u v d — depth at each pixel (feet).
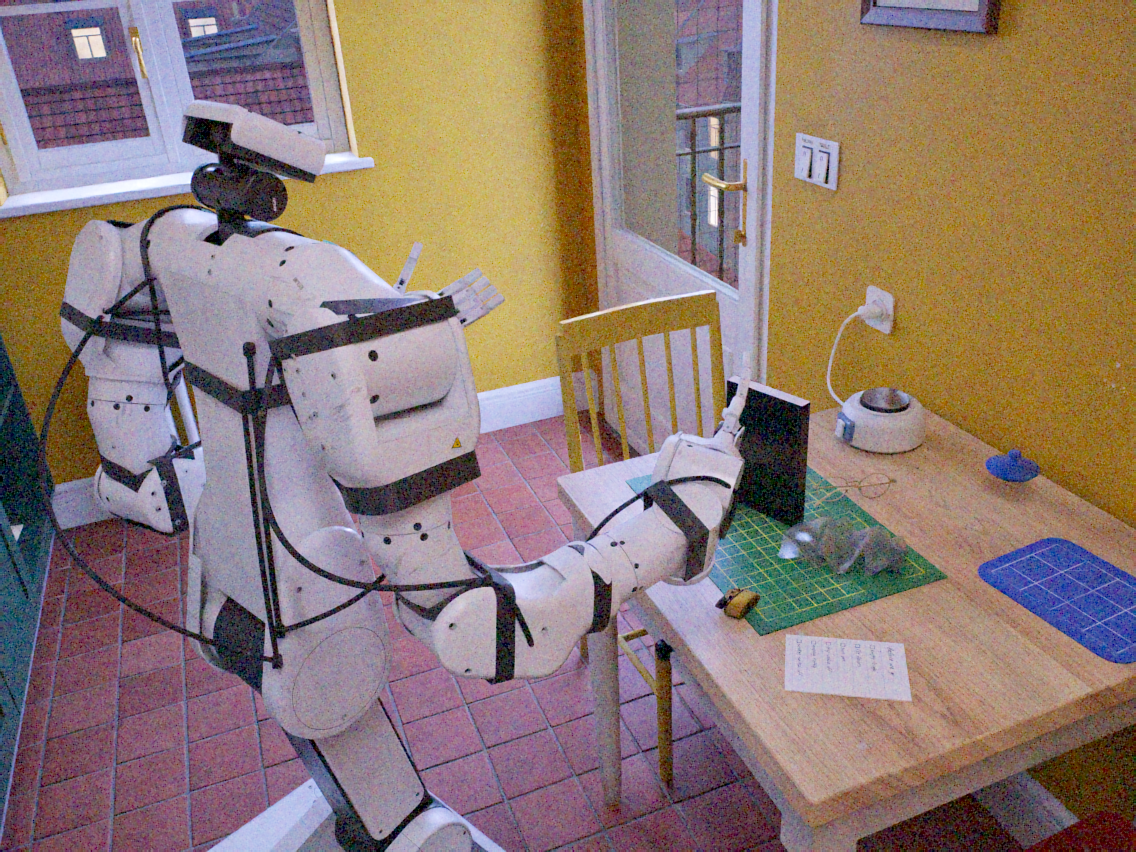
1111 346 4.630
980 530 4.739
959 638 4.042
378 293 2.873
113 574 9.309
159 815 6.629
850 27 5.891
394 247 10.263
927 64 5.354
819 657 3.979
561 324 6.561
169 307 3.350
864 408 5.485
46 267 9.094
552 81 10.165
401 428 2.742
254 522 3.181
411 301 2.848
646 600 4.469
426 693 7.559
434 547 2.859
